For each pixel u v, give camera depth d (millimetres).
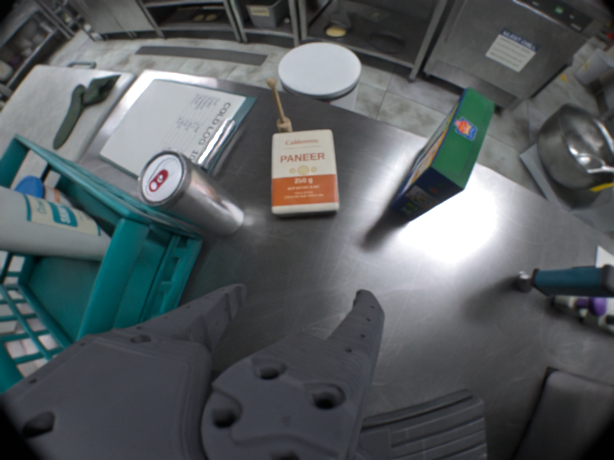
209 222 226
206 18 1528
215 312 75
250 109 351
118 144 352
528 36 717
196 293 280
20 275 262
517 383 216
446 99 1334
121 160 341
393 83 1383
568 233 263
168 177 165
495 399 214
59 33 2204
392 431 188
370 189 303
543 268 255
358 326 63
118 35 1951
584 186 807
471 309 252
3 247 127
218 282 282
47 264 287
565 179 868
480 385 223
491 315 247
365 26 1359
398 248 280
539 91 1206
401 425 194
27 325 208
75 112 384
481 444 171
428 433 187
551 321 232
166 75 399
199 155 322
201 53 1621
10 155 209
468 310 252
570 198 1007
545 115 1279
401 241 282
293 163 289
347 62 686
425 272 270
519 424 197
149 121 359
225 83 373
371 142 321
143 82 402
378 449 177
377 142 320
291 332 262
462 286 261
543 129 939
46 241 169
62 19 2002
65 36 2308
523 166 1178
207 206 204
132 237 164
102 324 148
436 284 265
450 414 187
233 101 352
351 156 317
